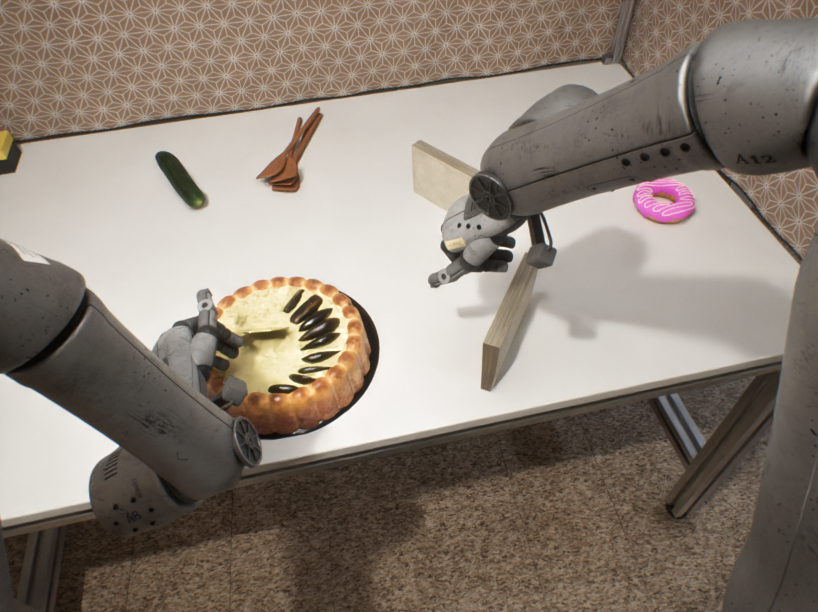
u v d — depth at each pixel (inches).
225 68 48.18
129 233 41.60
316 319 32.80
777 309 35.85
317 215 42.33
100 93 47.44
